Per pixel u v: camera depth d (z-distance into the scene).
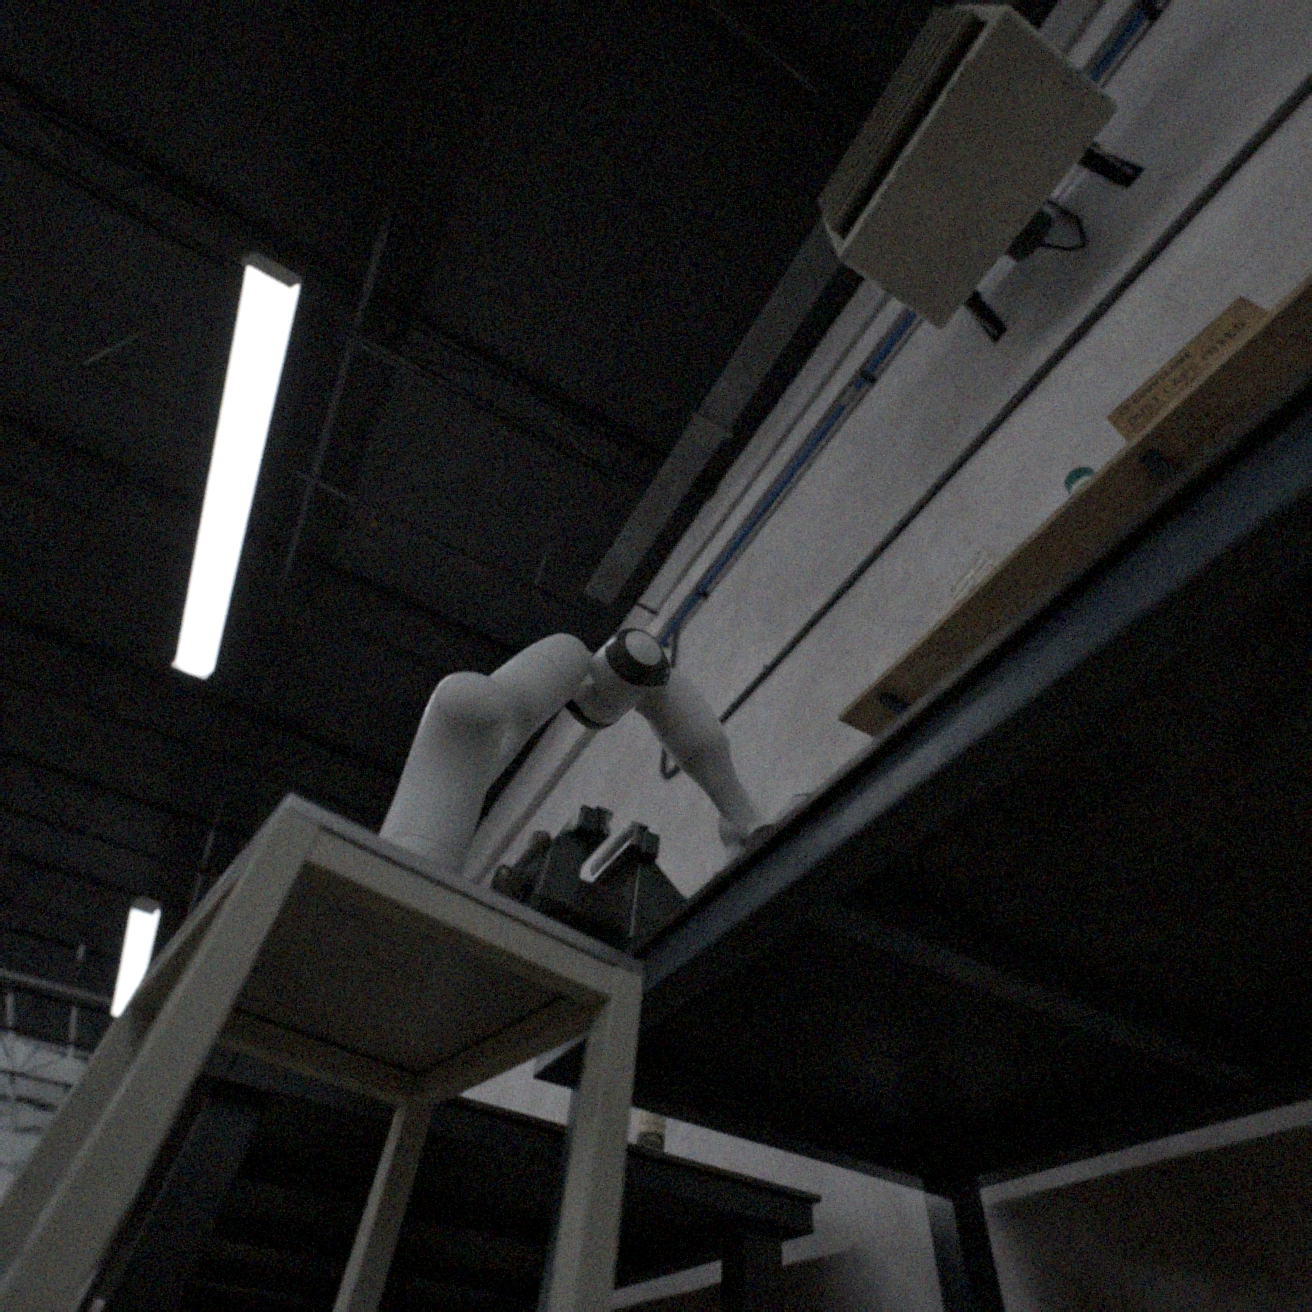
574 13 3.069
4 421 4.447
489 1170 1.468
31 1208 0.713
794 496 3.419
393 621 5.271
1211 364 1.290
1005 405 2.129
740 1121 1.065
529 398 4.100
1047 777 0.623
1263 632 0.514
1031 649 0.522
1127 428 1.393
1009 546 1.887
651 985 0.816
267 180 3.546
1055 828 0.665
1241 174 1.719
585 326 3.852
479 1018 0.868
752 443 4.137
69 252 3.823
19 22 3.258
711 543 4.013
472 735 0.992
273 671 5.648
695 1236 1.623
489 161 3.414
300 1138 1.428
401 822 0.924
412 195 3.526
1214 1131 0.986
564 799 4.765
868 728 1.838
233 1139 1.111
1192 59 2.092
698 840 2.768
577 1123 0.672
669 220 3.500
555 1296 0.579
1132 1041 0.829
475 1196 1.598
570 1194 0.628
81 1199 0.429
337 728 6.043
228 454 3.439
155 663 5.741
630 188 3.434
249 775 6.508
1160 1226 0.995
